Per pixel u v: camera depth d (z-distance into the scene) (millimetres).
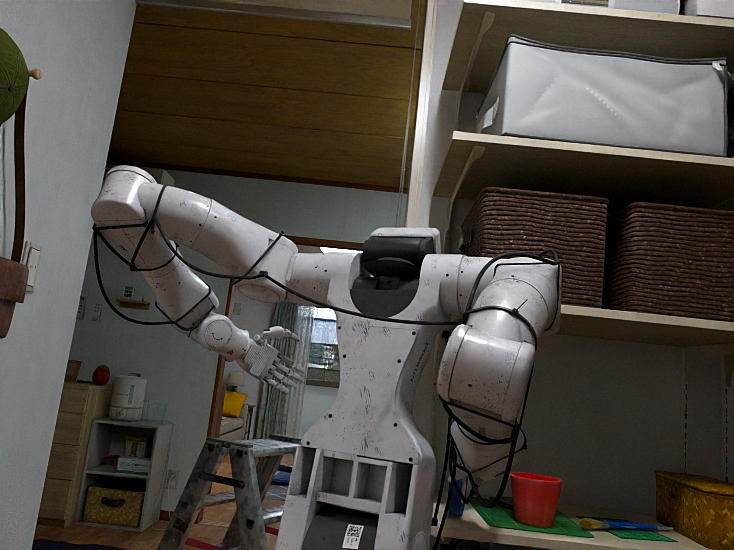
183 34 2504
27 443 1580
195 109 3242
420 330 913
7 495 1514
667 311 1265
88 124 1724
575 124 1288
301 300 1041
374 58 2530
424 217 1690
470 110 1748
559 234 1288
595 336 1571
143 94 3125
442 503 1370
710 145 1282
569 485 1559
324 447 899
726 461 1565
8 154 1377
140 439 3820
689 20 1329
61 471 3437
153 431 3878
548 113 1294
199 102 3148
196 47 2597
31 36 1417
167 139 3735
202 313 1194
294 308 7943
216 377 3959
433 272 931
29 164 1462
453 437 896
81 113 1680
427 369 1614
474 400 638
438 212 1693
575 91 1304
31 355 1556
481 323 674
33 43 1428
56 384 1697
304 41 2458
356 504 853
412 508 813
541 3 1339
